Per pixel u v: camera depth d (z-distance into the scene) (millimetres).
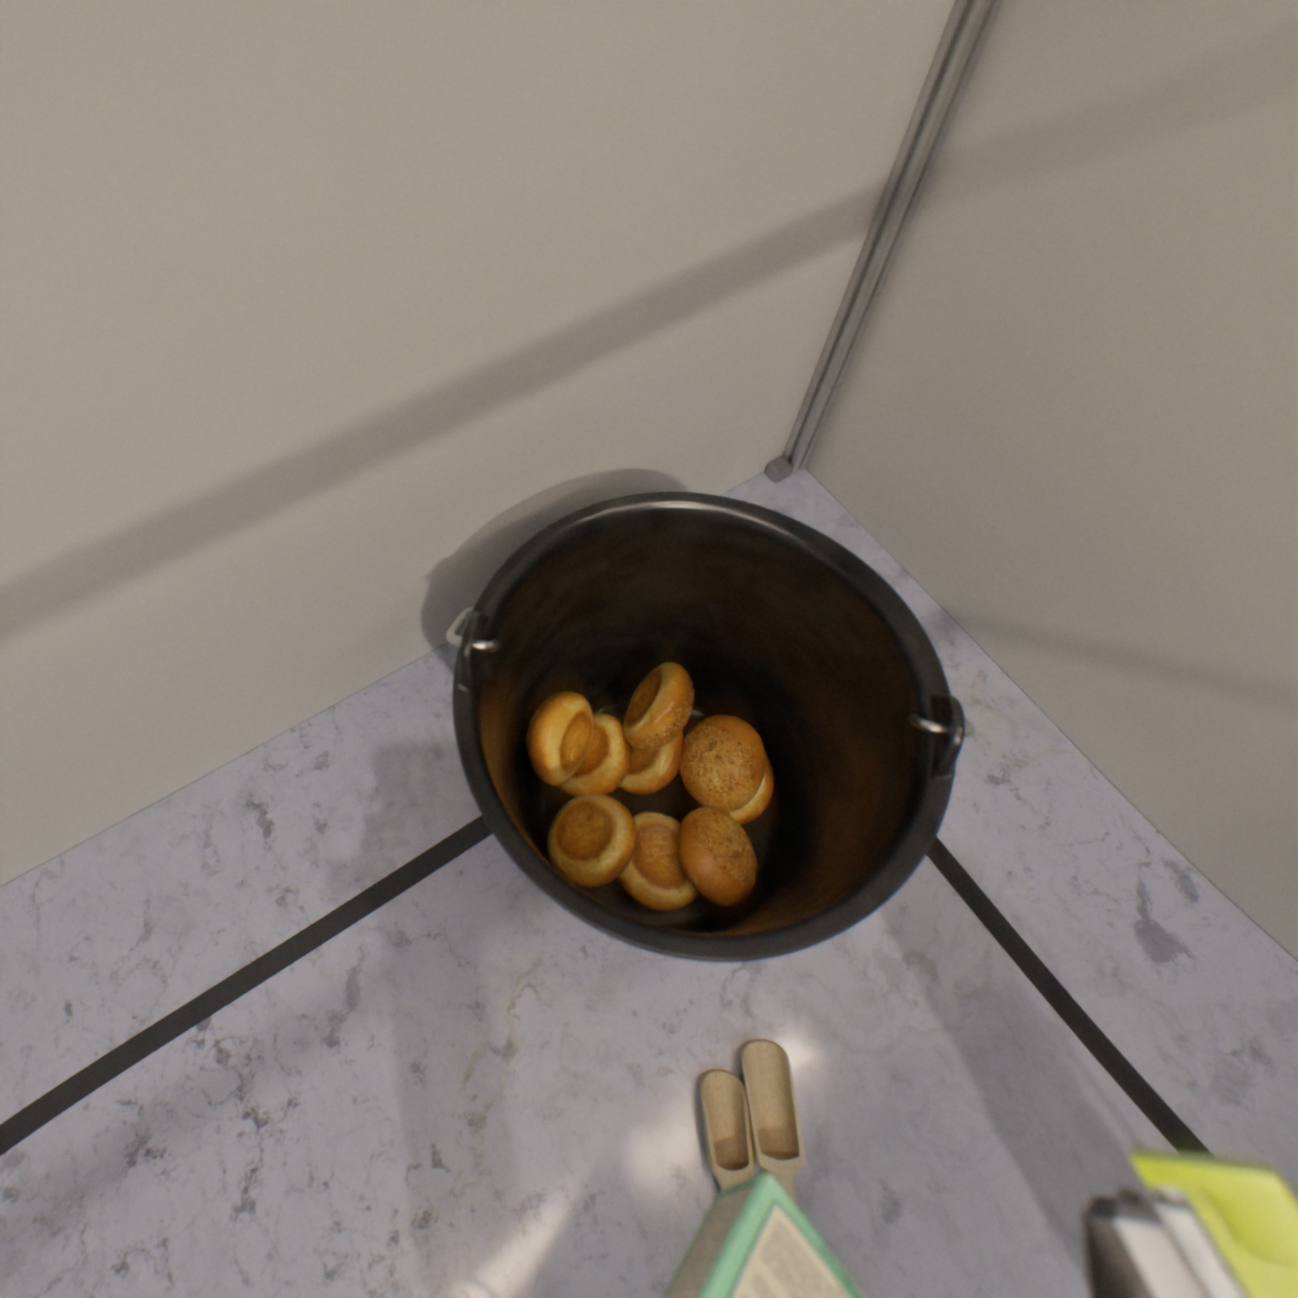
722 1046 736
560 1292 660
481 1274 665
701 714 870
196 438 543
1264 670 664
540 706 770
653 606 779
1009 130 644
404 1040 741
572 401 722
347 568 728
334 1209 685
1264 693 672
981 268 715
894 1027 741
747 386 858
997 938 774
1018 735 865
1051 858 807
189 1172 698
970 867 804
